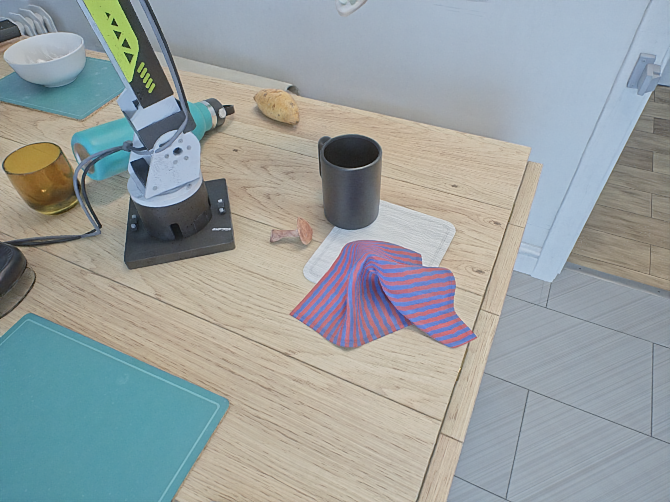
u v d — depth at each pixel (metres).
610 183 1.847
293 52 1.375
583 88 1.091
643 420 1.194
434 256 0.598
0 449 0.441
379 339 0.518
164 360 0.508
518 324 1.406
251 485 0.418
